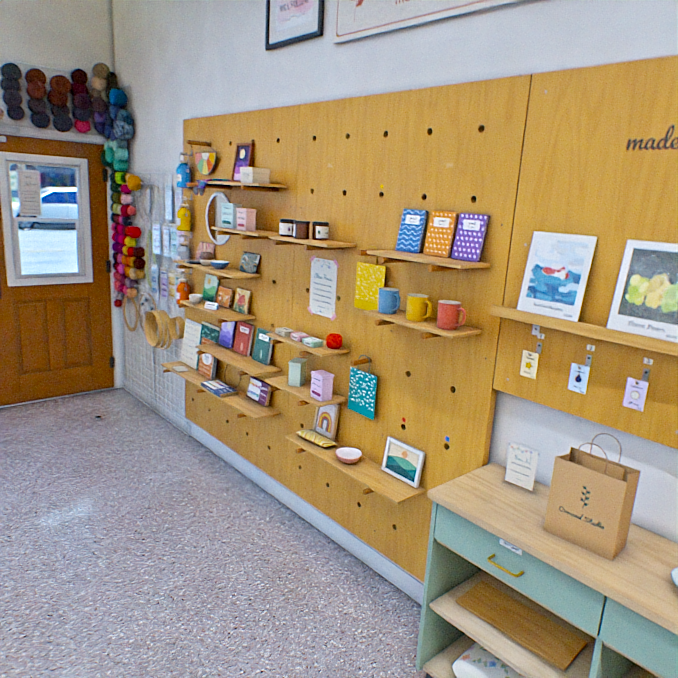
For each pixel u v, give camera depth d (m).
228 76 3.230
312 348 2.575
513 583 1.716
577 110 1.714
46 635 2.240
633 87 1.590
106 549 2.788
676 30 1.544
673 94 1.518
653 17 1.583
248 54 3.059
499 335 2.009
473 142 2.000
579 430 1.883
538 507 1.844
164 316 4.214
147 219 4.283
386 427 2.497
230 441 3.581
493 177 1.956
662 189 1.564
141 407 4.596
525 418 2.032
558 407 1.870
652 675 1.759
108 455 3.752
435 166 2.136
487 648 1.845
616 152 1.643
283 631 2.332
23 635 2.233
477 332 2.028
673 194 1.545
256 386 3.216
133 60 4.153
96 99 4.274
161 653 2.186
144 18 3.943
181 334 3.931
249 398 3.259
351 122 2.447
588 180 1.713
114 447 3.871
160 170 4.022
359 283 2.474
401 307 2.348
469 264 1.916
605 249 1.698
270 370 3.008
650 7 1.586
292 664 2.171
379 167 2.353
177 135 3.772
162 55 3.804
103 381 4.913
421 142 2.174
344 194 2.548
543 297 1.827
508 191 1.919
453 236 2.090
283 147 2.828
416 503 2.411
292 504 3.223
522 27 1.875
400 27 2.233
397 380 2.413
